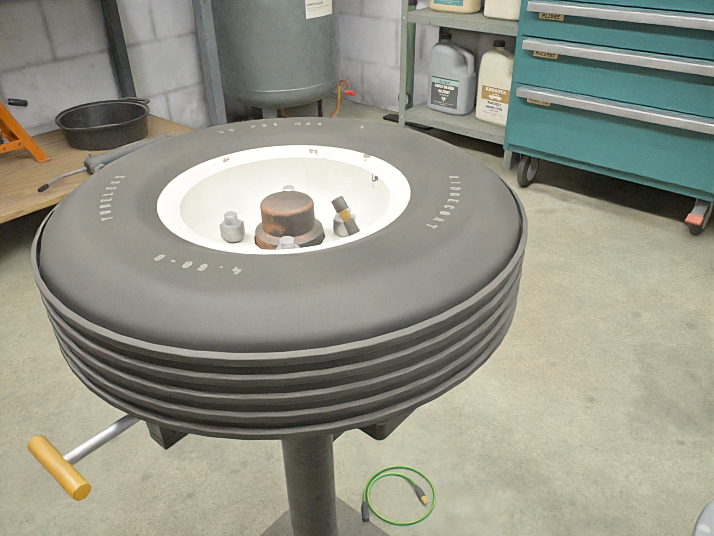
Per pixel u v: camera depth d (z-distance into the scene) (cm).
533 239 178.4
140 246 42.5
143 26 227.5
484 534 97.2
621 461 109.1
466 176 51.9
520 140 192.8
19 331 144.4
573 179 214.5
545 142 187.4
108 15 209.4
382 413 40.1
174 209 50.4
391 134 61.2
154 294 37.8
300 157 60.2
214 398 37.3
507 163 221.4
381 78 280.7
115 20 211.4
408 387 39.9
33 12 197.0
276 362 35.5
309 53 223.5
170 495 104.4
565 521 98.9
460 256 41.4
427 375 40.7
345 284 37.9
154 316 37.1
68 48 209.3
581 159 182.1
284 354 35.5
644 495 102.9
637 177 175.4
